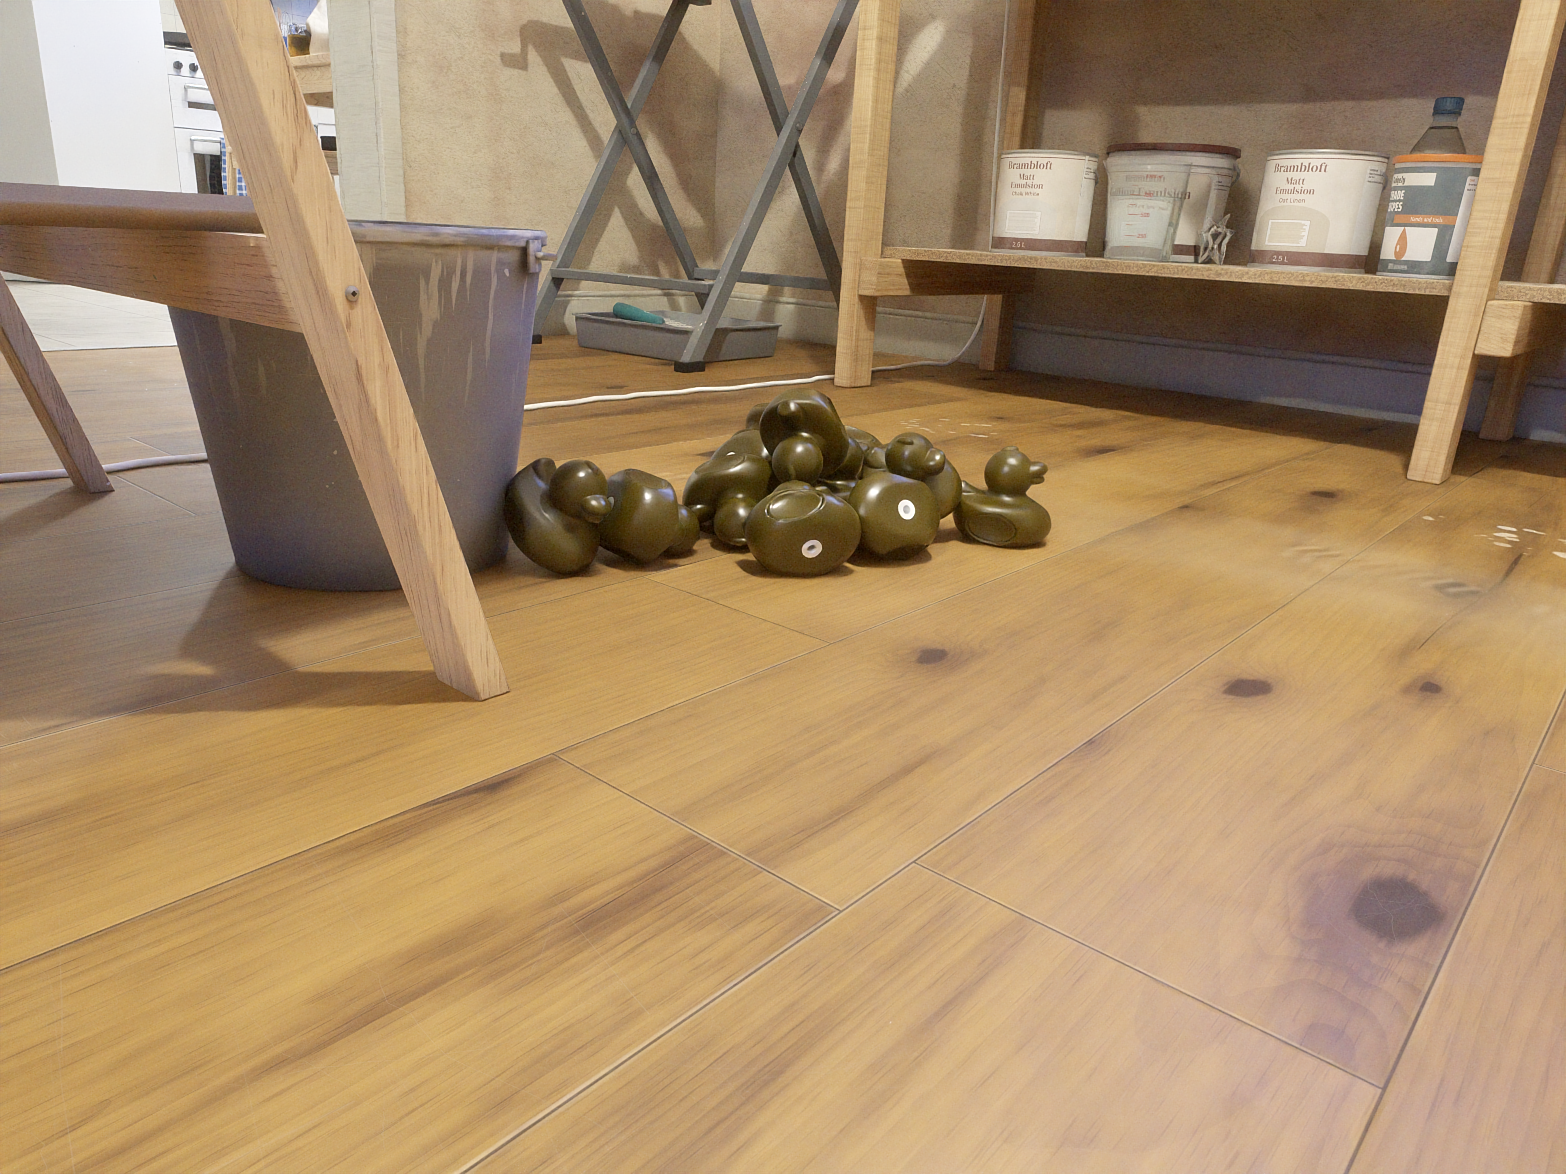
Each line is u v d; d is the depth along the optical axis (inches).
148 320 93.53
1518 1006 15.66
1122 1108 13.42
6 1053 13.35
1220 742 23.62
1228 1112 13.44
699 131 106.68
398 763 20.86
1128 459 54.84
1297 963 16.35
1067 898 17.68
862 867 18.24
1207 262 72.36
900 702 24.78
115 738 21.24
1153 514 43.69
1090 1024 14.84
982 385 80.05
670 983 15.21
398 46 82.16
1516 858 19.59
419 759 21.05
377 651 26.09
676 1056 13.88
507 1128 12.65
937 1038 14.43
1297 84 73.65
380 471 21.19
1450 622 32.38
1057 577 34.73
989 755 22.46
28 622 26.72
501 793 19.97
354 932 15.92
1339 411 75.39
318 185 18.33
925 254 71.58
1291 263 59.83
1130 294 84.16
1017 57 82.10
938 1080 13.71
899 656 27.50
